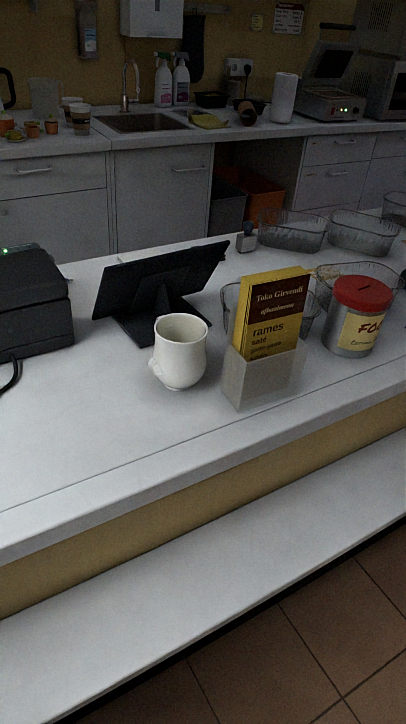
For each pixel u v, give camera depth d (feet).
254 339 2.302
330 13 9.122
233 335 2.362
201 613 2.355
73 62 7.421
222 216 8.254
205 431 2.360
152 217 7.424
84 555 2.304
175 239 7.885
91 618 2.296
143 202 7.194
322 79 8.366
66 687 2.057
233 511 2.834
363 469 3.154
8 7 6.581
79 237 6.994
